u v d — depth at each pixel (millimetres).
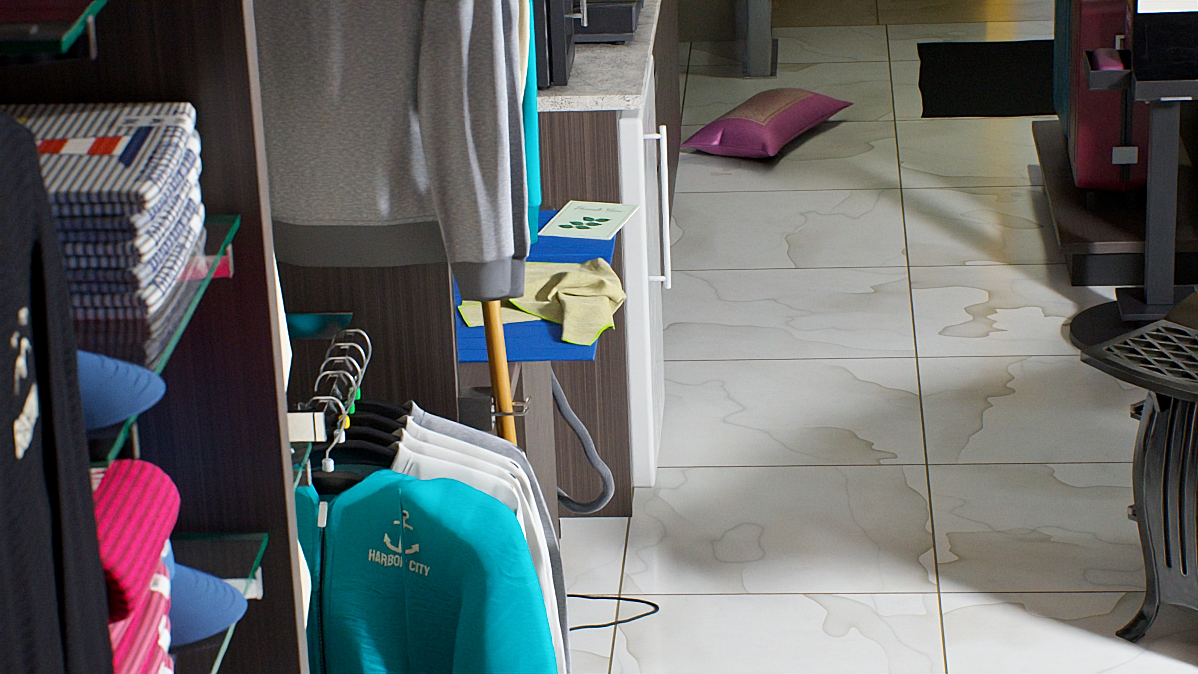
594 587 5866
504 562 3680
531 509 3893
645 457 6167
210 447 2720
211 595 2580
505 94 3497
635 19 6142
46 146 2479
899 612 5709
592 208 5181
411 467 3787
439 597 3744
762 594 5807
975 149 8349
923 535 6024
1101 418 6541
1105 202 7510
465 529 3669
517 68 3548
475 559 3676
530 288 4777
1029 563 5884
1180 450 5332
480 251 3560
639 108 5843
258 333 2676
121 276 2376
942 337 7031
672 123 7672
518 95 3561
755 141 8262
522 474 3878
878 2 9848
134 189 2363
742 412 6659
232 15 2570
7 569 1829
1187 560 5393
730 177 8215
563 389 6071
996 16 9622
